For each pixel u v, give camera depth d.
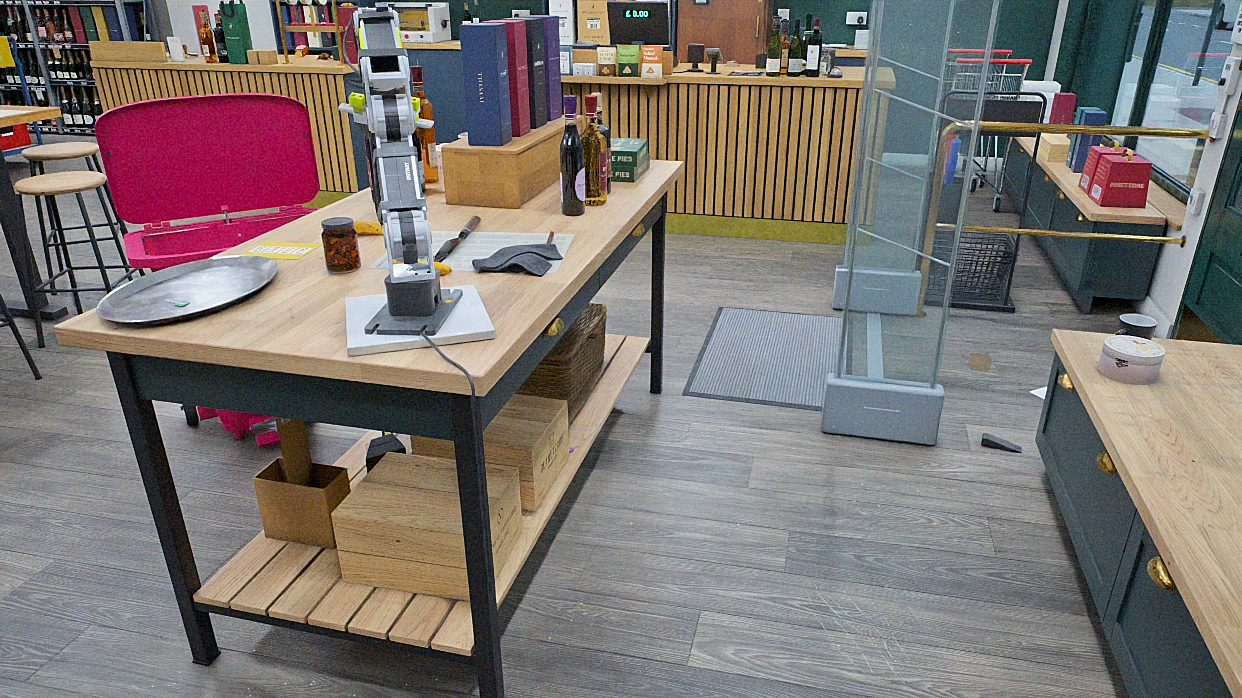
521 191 2.328
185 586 1.844
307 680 1.897
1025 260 4.617
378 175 1.519
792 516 2.460
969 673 1.908
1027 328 3.741
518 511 2.007
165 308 1.628
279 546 2.006
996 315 3.884
